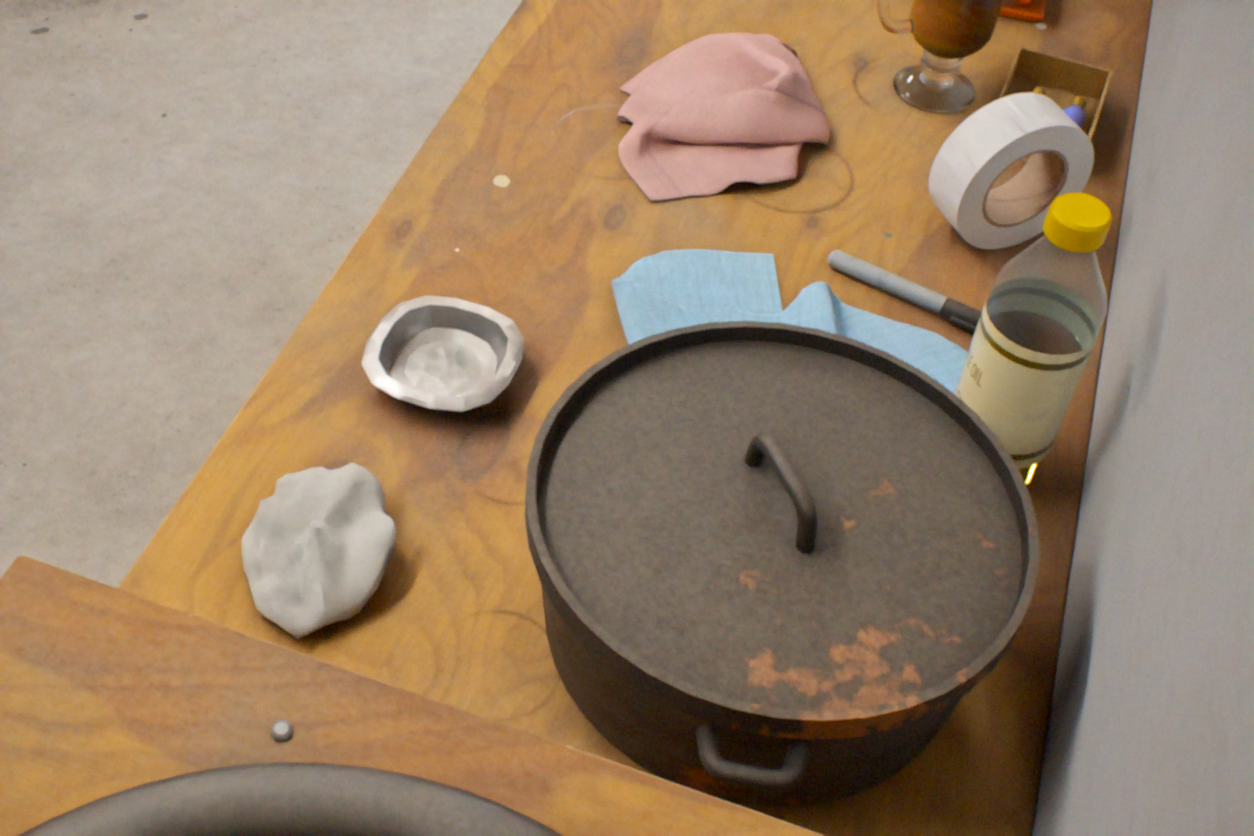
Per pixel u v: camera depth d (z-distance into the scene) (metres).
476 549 0.915
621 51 1.287
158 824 0.594
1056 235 0.832
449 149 1.186
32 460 2.088
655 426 0.829
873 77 1.270
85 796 0.641
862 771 0.762
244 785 0.605
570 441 0.823
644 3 1.340
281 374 1.012
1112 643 0.733
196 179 2.522
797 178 1.173
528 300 1.069
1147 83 1.235
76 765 0.651
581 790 0.650
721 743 0.735
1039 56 1.251
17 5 2.868
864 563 0.766
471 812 0.600
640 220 1.133
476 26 2.861
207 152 2.573
